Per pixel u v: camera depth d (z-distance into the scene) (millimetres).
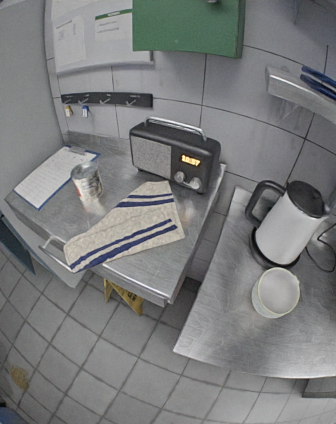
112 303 1268
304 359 313
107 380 894
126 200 522
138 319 1204
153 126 521
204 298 455
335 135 346
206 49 265
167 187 579
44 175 624
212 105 471
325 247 537
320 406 487
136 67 458
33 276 1336
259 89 380
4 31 191
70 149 713
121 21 326
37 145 689
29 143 643
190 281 1340
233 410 729
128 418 698
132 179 607
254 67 341
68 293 1284
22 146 613
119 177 613
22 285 1266
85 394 788
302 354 325
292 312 411
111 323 1172
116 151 713
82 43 406
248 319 414
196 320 419
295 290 388
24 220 567
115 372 942
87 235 451
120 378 915
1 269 1324
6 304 1121
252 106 423
